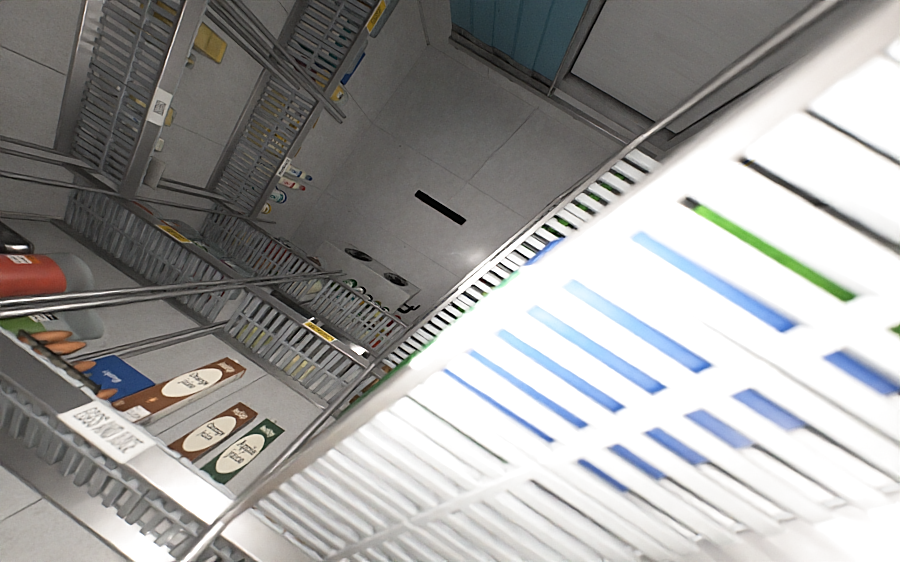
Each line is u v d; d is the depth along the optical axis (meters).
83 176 0.776
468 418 0.200
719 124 0.114
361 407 0.192
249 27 0.664
